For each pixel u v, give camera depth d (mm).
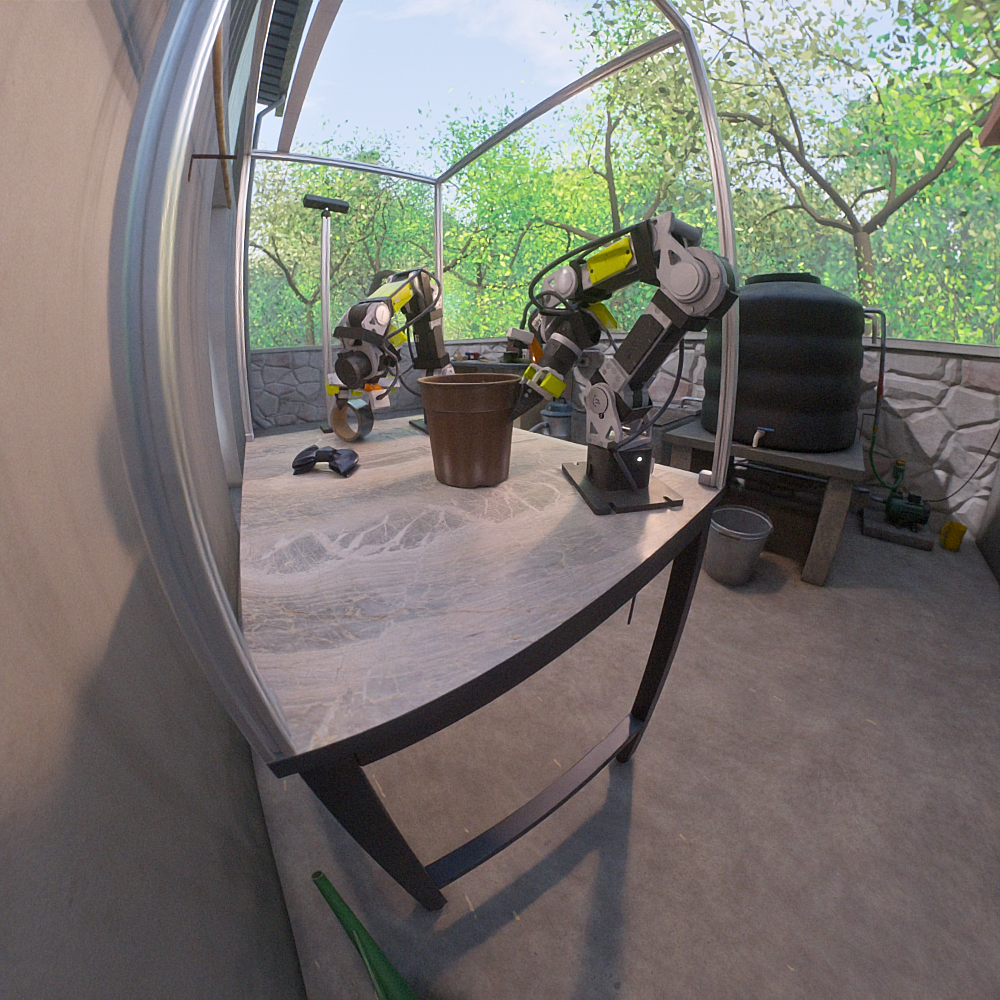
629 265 404
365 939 149
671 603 487
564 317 528
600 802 465
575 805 467
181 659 428
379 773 552
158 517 90
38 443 201
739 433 1336
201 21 64
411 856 189
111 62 211
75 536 241
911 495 1050
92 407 338
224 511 1334
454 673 191
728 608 1037
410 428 903
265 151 689
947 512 929
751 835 284
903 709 365
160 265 83
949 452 945
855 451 1056
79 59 149
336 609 246
